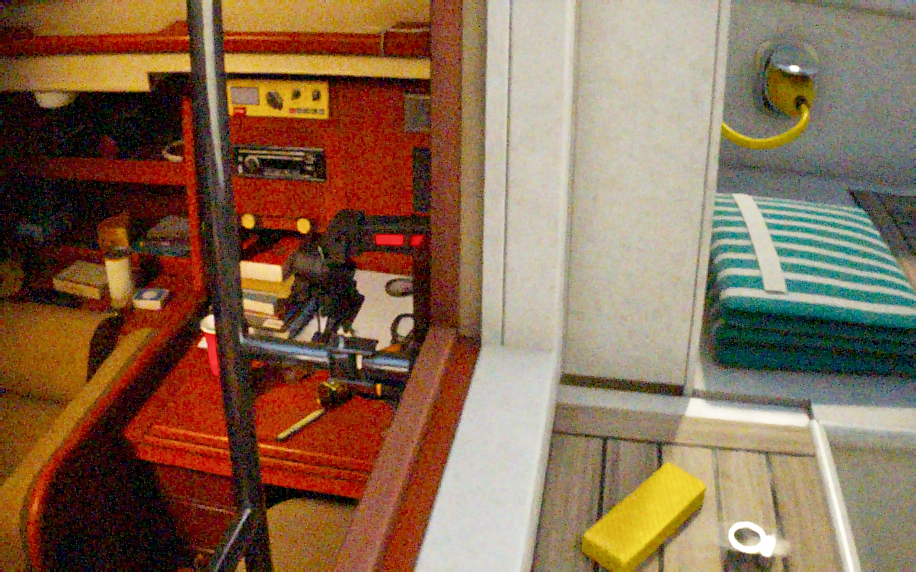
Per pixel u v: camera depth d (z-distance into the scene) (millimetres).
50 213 2547
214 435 1766
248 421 844
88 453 1716
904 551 758
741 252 856
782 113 1239
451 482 548
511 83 623
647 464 682
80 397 1840
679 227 724
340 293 1691
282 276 2269
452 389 646
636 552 578
